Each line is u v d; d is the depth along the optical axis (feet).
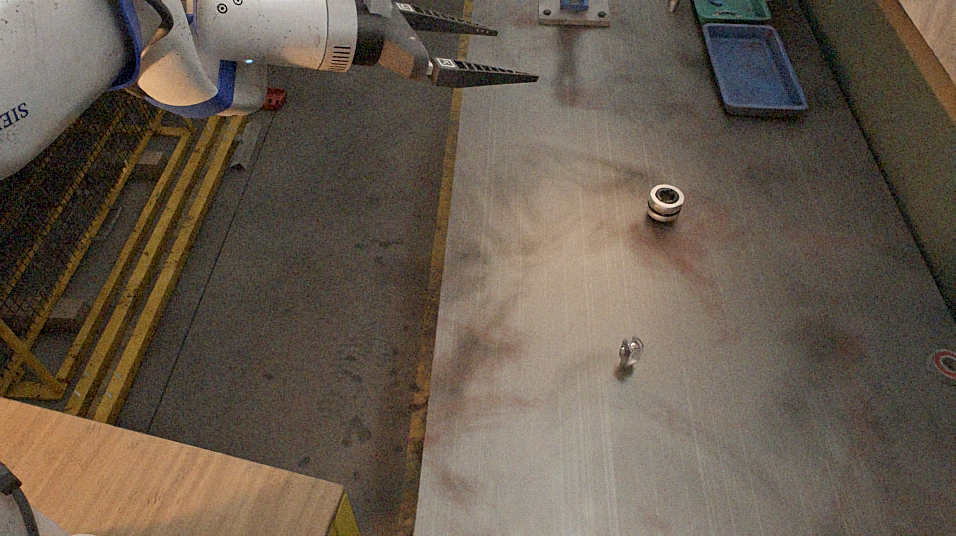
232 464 2.535
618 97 4.172
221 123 8.541
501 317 3.087
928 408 2.818
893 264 3.323
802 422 2.768
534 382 2.871
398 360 6.384
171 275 6.847
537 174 3.712
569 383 2.870
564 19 4.676
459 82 2.164
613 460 2.651
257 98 2.224
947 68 3.222
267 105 8.743
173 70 1.875
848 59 4.249
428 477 2.597
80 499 2.446
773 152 3.854
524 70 4.345
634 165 3.769
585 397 2.828
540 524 2.488
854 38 4.192
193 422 5.951
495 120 4.012
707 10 4.832
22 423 2.634
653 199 3.381
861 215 3.537
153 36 1.464
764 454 2.676
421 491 2.562
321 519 2.408
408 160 8.213
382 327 6.625
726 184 3.678
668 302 3.155
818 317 3.110
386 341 6.520
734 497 2.563
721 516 2.517
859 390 2.868
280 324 6.633
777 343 3.015
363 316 6.707
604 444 2.694
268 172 8.042
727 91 4.213
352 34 2.061
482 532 2.467
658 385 2.869
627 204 3.570
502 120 4.013
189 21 2.134
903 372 2.928
